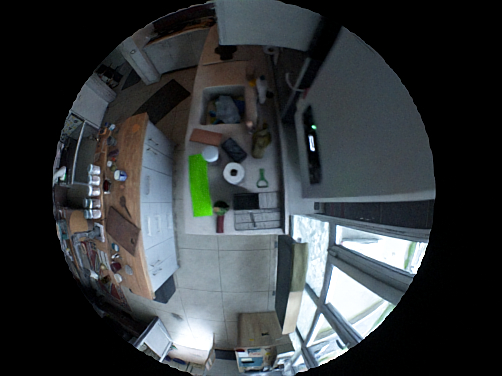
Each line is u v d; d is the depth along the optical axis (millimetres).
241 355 992
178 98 1940
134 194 1018
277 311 1423
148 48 1153
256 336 1224
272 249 1820
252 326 1437
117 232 968
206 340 1700
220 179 966
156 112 1928
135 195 1019
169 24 996
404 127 111
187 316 1741
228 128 986
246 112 999
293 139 1012
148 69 1581
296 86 602
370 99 178
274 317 1602
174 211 1845
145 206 1197
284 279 1320
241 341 1133
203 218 951
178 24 983
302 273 1046
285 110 841
